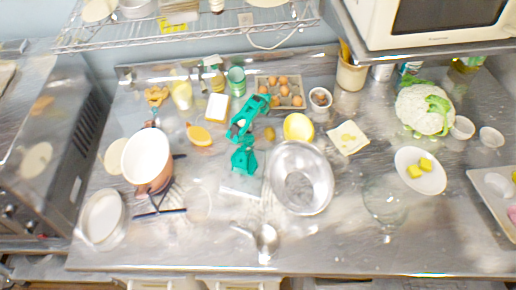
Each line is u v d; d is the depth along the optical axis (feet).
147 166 3.692
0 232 3.941
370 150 3.628
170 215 3.532
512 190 3.009
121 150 4.239
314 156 3.496
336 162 3.603
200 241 3.286
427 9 2.531
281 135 3.975
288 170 3.617
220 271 3.075
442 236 2.932
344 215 3.206
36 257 5.502
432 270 2.773
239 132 3.255
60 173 3.898
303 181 3.516
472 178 3.132
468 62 3.963
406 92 3.617
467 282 4.160
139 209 3.647
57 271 5.282
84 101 4.624
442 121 3.345
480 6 2.482
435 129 3.359
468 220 2.981
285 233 3.191
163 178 3.295
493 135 3.462
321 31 4.516
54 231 3.786
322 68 4.618
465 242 2.868
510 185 3.037
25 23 4.769
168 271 3.168
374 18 2.623
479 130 3.557
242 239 3.226
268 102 3.717
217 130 4.204
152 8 3.356
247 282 3.553
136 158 3.661
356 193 3.332
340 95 4.230
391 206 3.184
